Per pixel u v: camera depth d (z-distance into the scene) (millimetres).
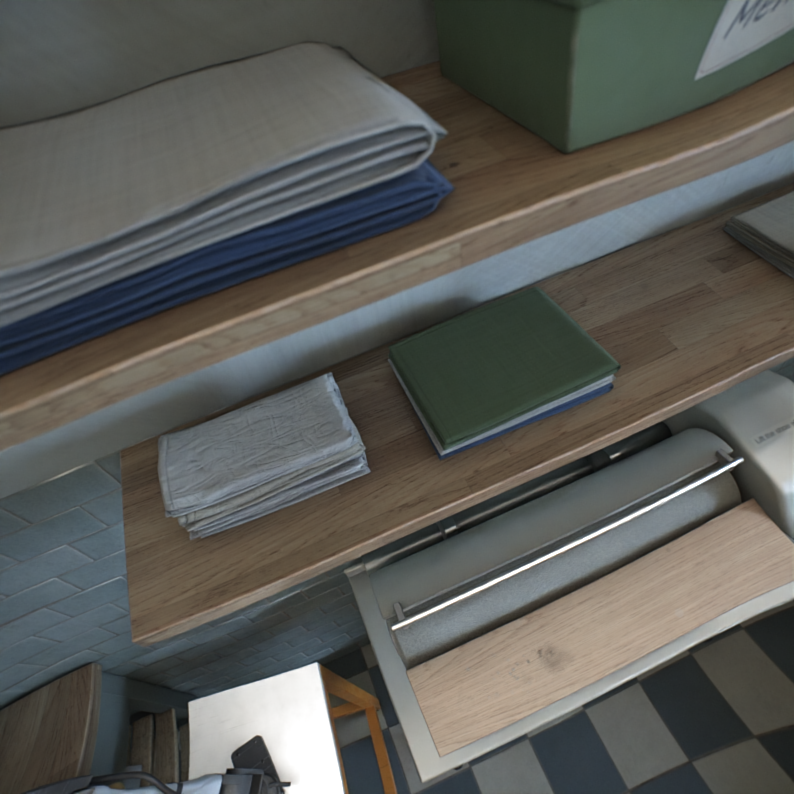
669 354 632
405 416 639
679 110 335
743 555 840
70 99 397
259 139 277
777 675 1533
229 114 309
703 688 1530
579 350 596
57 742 1021
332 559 542
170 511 523
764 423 902
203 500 529
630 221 738
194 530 558
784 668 1541
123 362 274
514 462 575
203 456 558
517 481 573
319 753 985
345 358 725
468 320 657
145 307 293
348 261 296
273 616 1290
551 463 572
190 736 1039
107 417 643
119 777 794
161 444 572
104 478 715
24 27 370
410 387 611
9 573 786
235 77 359
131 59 392
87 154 314
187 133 309
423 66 467
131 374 280
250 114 306
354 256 298
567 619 827
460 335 644
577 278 742
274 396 599
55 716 1049
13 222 270
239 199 261
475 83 394
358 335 702
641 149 321
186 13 385
